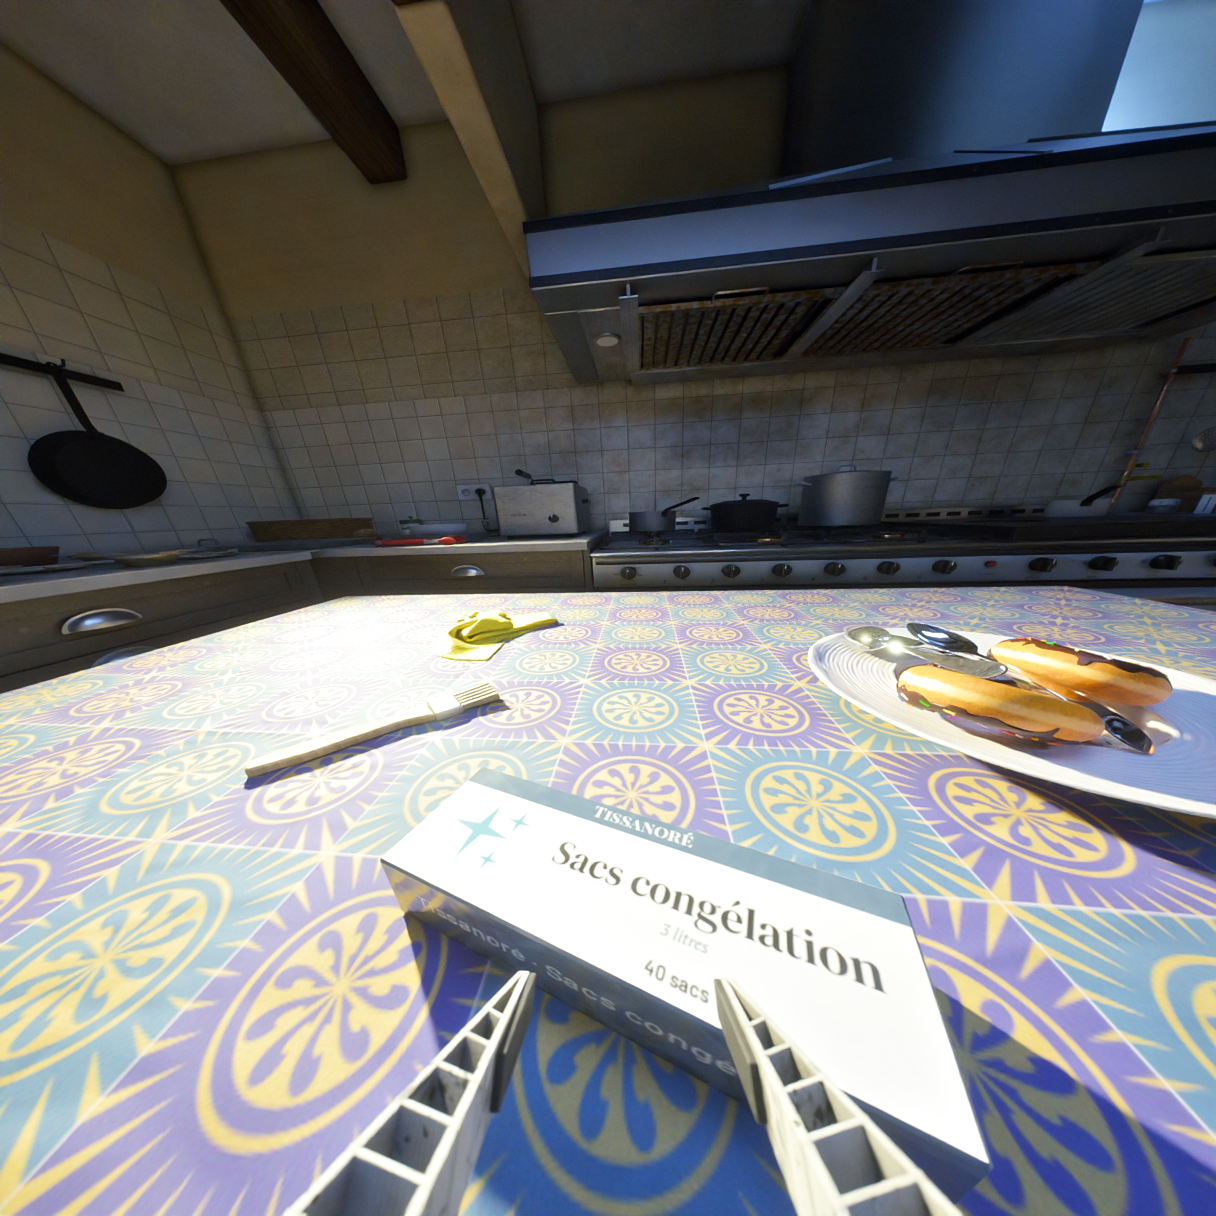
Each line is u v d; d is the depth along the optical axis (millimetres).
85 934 177
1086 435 1342
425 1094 67
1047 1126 113
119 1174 110
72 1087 128
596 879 154
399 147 1214
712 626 606
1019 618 586
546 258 811
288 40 884
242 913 184
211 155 1275
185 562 828
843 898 143
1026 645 294
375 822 236
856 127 873
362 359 1485
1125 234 731
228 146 1247
